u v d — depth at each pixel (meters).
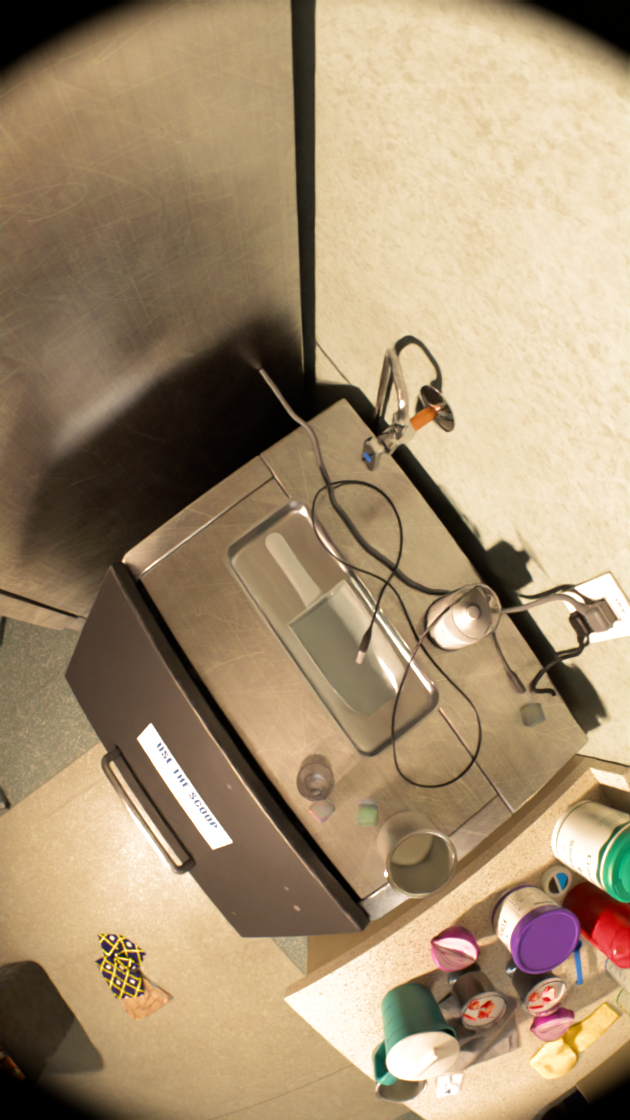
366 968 0.626
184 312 0.502
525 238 0.290
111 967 1.357
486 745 0.614
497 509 0.582
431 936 0.638
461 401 0.511
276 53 0.266
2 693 1.571
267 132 0.346
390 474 0.685
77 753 1.540
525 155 0.235
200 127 0.304
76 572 0.818
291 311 0.626
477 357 0.438
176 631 0.639
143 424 0.626
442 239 0.365
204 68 0.250
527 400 0.412
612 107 0.158
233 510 0.672
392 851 0.488
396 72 0.254
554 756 0.611
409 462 0.732
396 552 0.663
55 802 1.500
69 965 1.358
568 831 0.624
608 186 0.203
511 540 0.594
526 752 0.612
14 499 0.549
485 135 0.247
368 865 0.582
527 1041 0.582
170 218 0.377
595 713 0.629
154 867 1.468
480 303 0.383
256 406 0.785
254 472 0.683
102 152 0.271
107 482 0.675
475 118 0.241
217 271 0.479
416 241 0.395
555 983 0.520
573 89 0.168
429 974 0.622
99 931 1.402
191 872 0.777
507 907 0.608
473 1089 0.558
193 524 0.667
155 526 0.894
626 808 0.629
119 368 0.507
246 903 0.697
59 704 1.572
